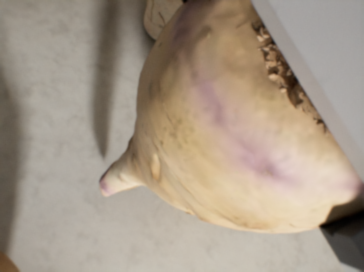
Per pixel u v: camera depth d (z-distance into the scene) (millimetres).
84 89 215
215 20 80
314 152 75
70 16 230
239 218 92
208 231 206
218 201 91
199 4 86
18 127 195
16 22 218
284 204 82
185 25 86
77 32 227
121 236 191
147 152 111
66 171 194
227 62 76
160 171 107
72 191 191
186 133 84
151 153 105
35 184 187
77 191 192
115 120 213
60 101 208
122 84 224
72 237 183
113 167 164
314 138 74
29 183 187
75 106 209
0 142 190
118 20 240
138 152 128
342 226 87
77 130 204
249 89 74
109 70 225
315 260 219
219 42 78
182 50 83
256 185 80
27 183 186
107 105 215
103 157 203
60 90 210
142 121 105
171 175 100
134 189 202
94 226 188
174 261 194
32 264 174
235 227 109
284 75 76
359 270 83
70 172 195
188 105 81
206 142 80
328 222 89
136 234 193
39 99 204
